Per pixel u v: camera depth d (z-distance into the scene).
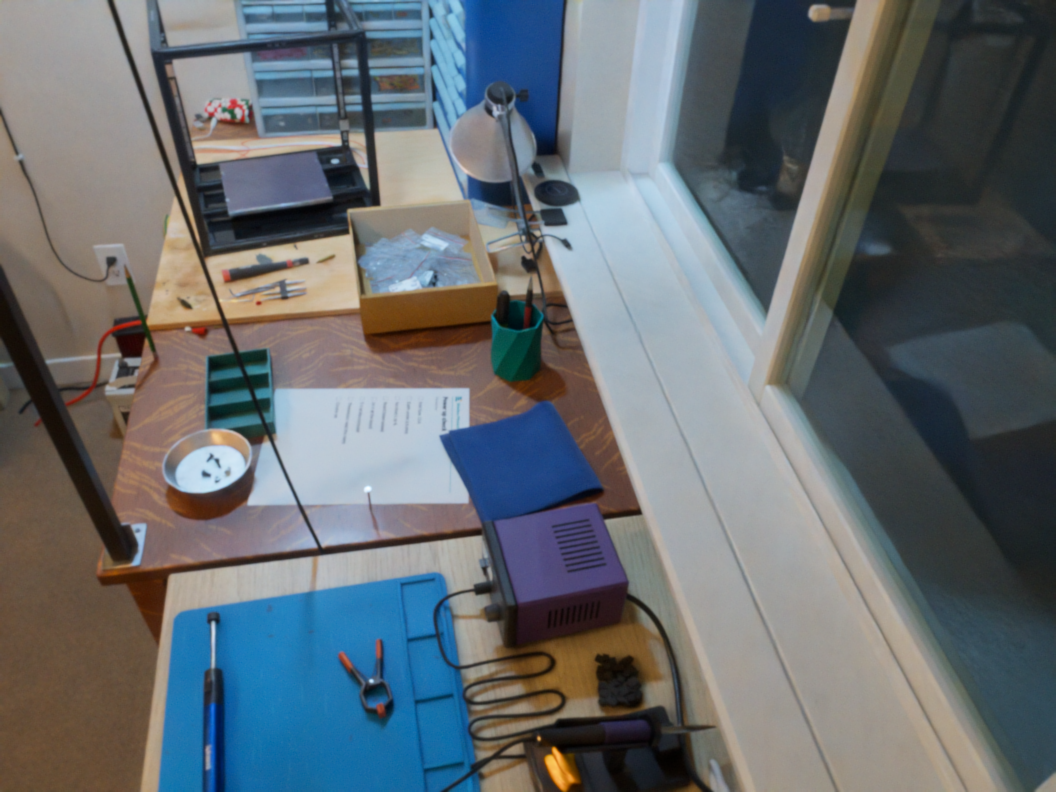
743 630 0.824
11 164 1.864
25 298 2.097
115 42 1.735
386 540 1.043
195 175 1.612
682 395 1.065
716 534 0.908
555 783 0.799
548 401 1.204
